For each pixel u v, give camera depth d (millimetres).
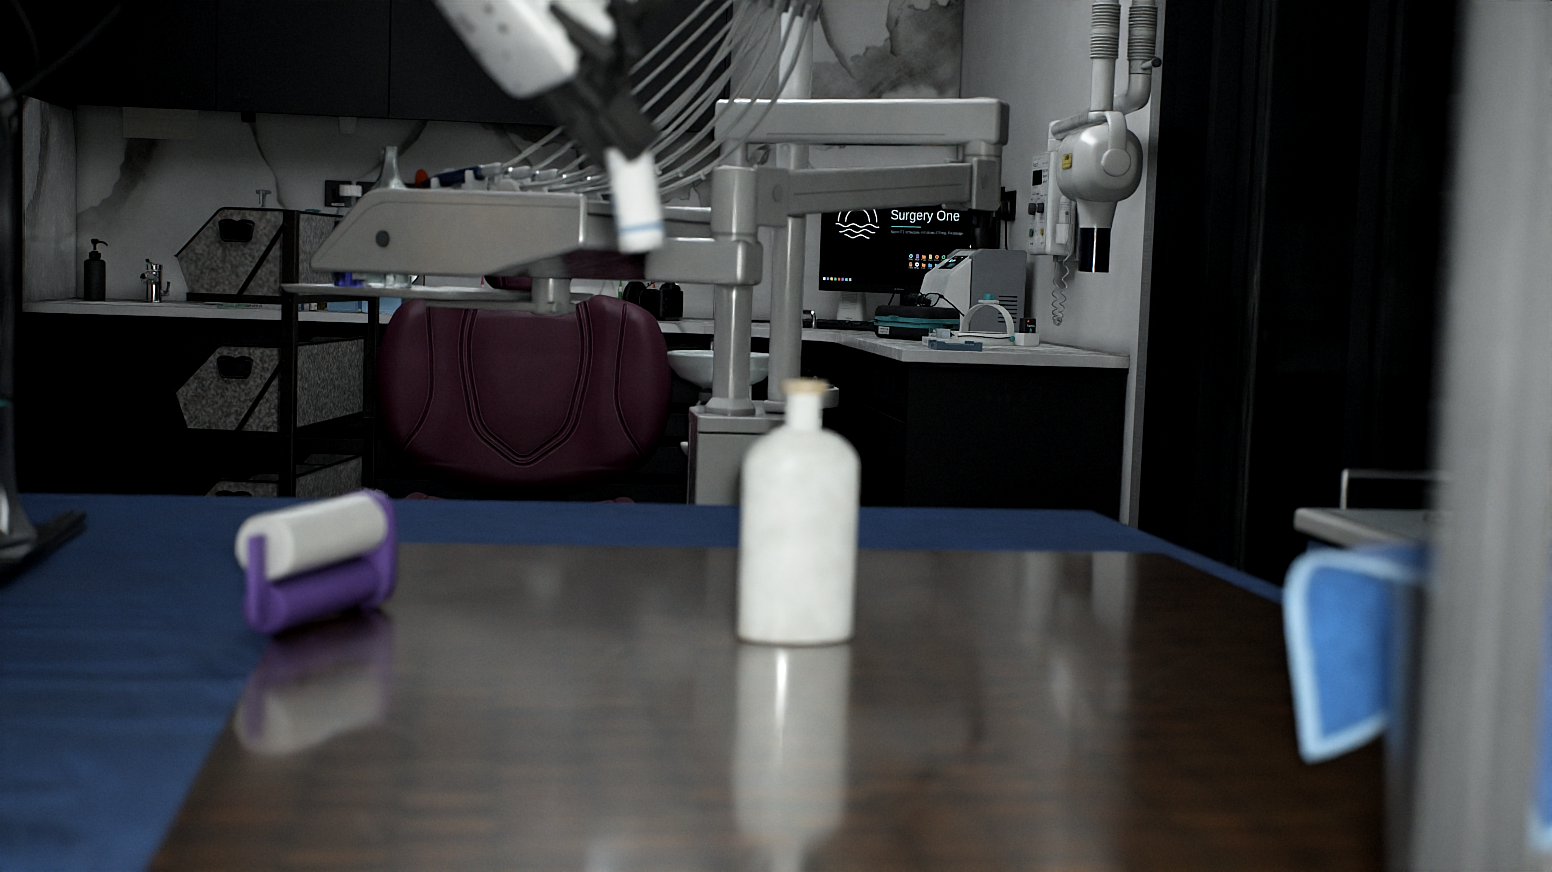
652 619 1510
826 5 6416
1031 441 4520
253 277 4311
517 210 2754
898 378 4605
